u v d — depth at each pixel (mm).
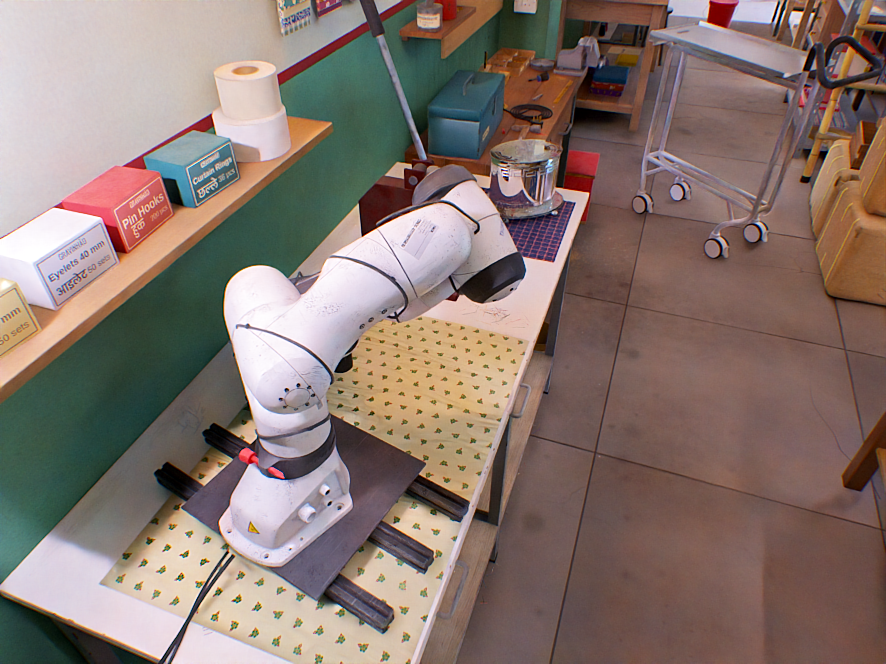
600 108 4397
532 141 1705
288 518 943
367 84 1776
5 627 996
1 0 778
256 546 962
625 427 2319
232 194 1053
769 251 3229
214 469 1132
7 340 741
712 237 3139
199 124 1162
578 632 1745
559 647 1714
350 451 1115
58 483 1033
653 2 3857
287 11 1282
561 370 2554
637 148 4202
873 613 1783
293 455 927
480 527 1774
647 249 3247
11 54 804
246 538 970
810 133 4119
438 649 1517
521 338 1408
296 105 1456
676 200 3631
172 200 1025
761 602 1809
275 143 1148
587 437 2283
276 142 1149
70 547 1014
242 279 863
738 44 2933
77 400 1032
